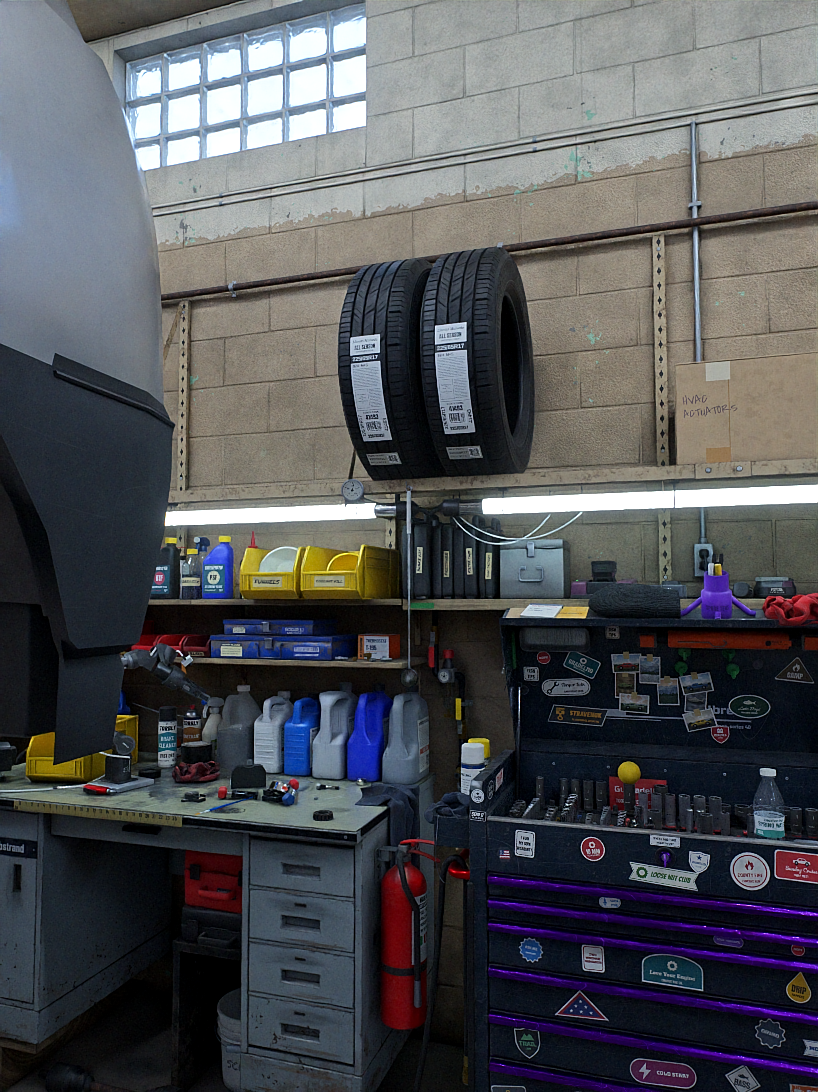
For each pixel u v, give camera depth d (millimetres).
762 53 2642
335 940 2165
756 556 2559
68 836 2592
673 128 2719
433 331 2192
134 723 2989
